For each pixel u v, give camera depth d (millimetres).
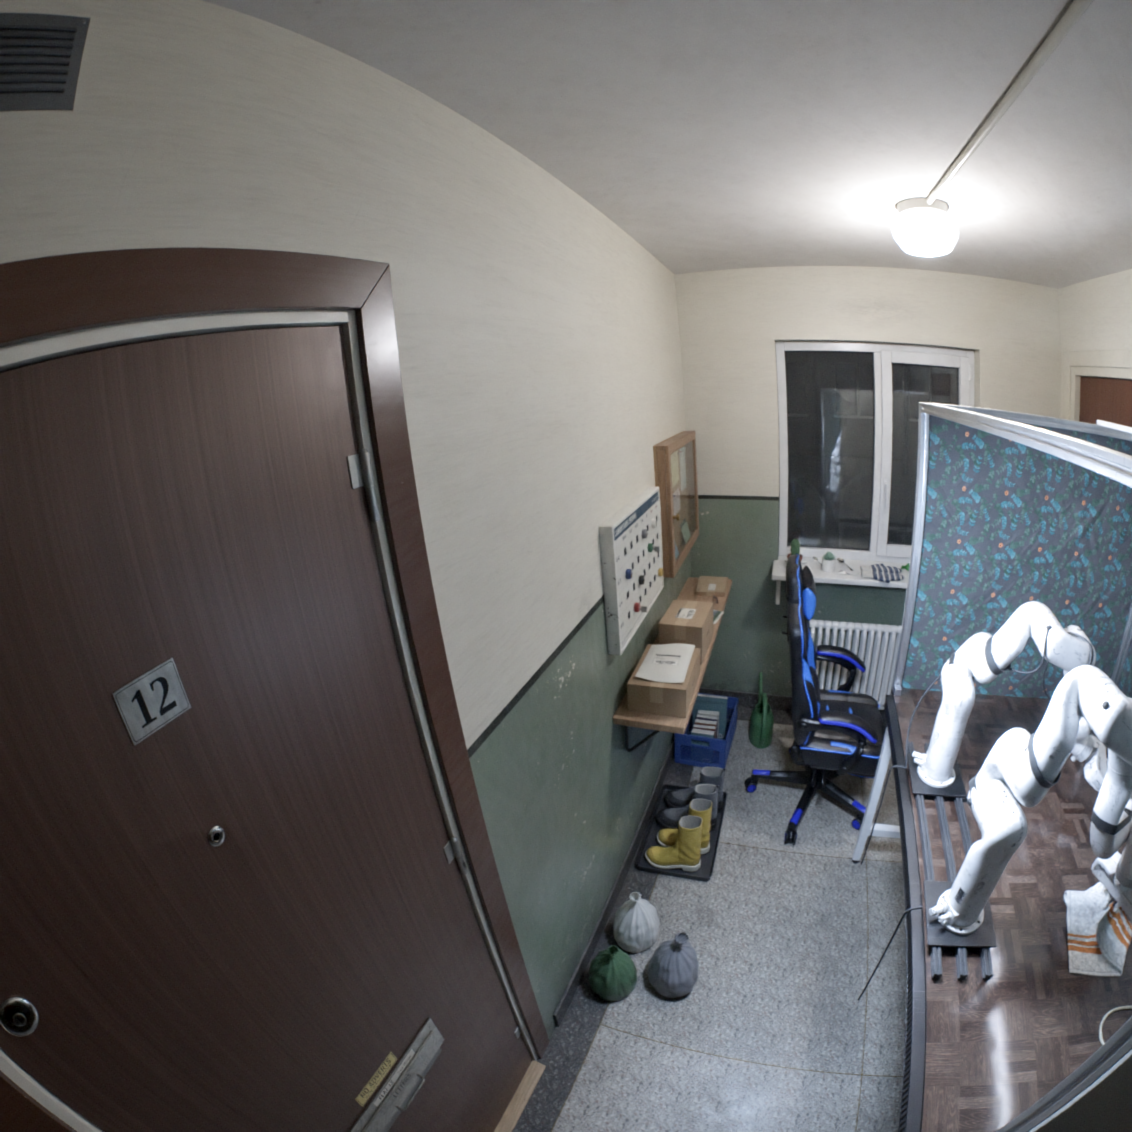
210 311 425
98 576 359
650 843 2283
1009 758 692
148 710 413
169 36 241
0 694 253
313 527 635
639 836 2271
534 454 1168
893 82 552
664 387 2292
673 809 2388
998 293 1742
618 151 1012
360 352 662
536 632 1227
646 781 2351
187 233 372
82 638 343
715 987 1549
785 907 1812
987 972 637
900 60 479
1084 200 661
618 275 1648
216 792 492
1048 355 1709
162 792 423
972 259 1539
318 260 549
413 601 807
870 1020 1248
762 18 467
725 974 1592
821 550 2753
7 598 263
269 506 564
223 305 437
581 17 497
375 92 559
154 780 415
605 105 785
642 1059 1331
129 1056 296
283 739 595
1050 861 804
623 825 2041
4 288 198
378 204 630
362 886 722
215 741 497
